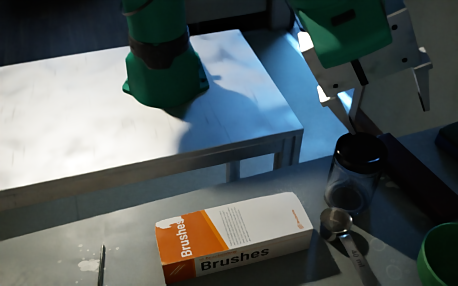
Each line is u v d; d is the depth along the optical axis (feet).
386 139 2.362
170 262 1.729
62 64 3.213
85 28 9.825
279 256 1.922
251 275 1.855
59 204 5.944
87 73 3.112
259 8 9.387
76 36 9.551
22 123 2.701
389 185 2.217
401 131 5.995
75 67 3.177
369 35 1.133
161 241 1.805
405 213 2.083
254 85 2.951
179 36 2.547
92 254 1.950
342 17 1.179
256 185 2.241
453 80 4.838
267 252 1.867
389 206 2.117
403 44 1.429
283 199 1.960
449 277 1.800
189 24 9.841
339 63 1.202
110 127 2.651
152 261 1.917
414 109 5.615
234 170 4.638
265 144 2.619
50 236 2.027
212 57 3.235
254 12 9.416
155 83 2.688
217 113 2.730
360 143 1.926
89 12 10.449
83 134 2.608
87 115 2.745
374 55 1.470
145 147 2.509
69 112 2.773
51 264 1.914
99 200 5.984
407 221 2.047
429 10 4.927
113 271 1.883
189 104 2.807
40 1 11.030
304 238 1.872
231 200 2.169
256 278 1.844
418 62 1.495
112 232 2.038
